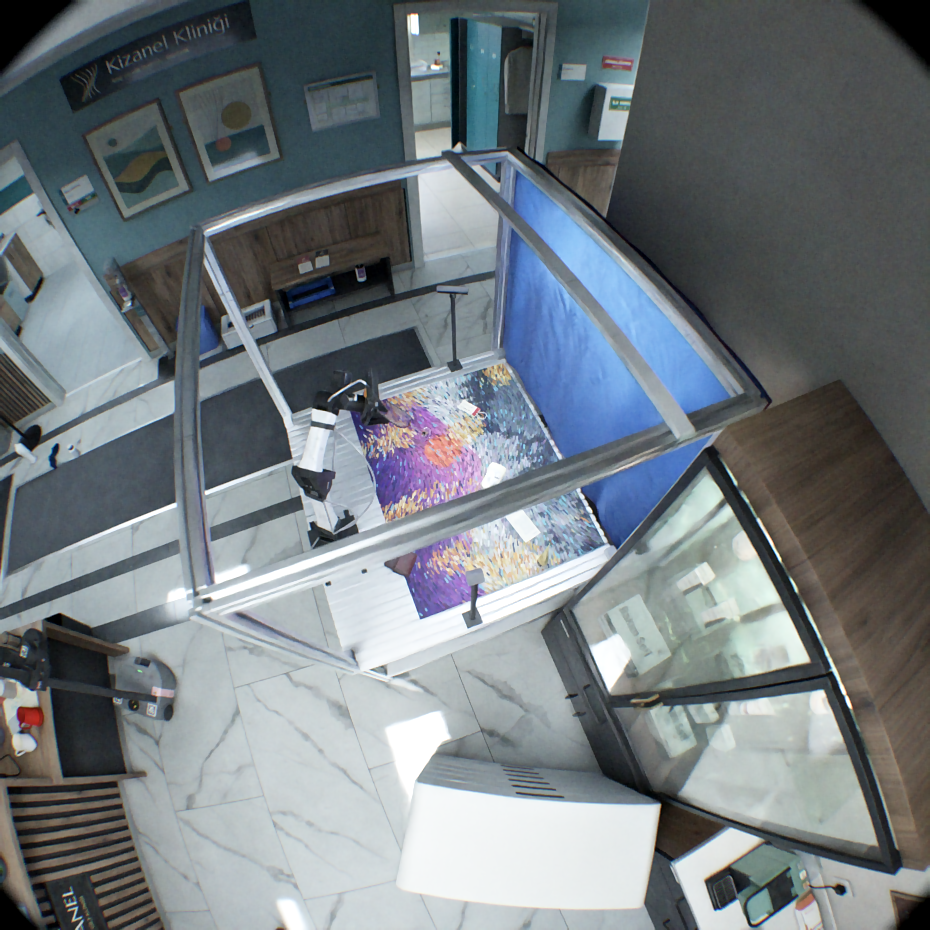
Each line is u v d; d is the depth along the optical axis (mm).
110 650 1995
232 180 2348
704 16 538
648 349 1089
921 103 287
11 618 2119
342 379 1335
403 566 1624
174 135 1897
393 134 2526
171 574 2358
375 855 1704
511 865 1062
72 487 2621
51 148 1491
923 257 423
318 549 617
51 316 3669
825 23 340
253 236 2773
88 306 3669
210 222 1067
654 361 1089
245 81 1811
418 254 3504
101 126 1573
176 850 1601
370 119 2363
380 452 1877
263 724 1996
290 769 1894
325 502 1417
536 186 1178
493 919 1544
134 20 1049
